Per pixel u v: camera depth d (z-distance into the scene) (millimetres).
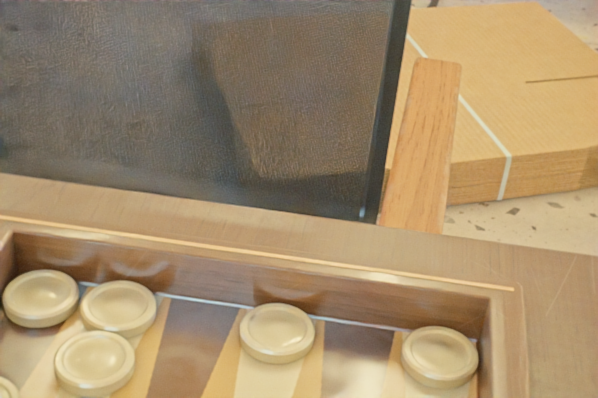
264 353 373
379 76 958
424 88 787
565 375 392
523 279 442
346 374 374
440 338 387
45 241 398
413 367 372
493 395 337
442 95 779
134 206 469
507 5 2330
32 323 382
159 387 362
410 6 930
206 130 1017
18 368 365
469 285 386
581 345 407
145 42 997
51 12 1000
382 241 459
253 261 390
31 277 400
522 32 2204
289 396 362
